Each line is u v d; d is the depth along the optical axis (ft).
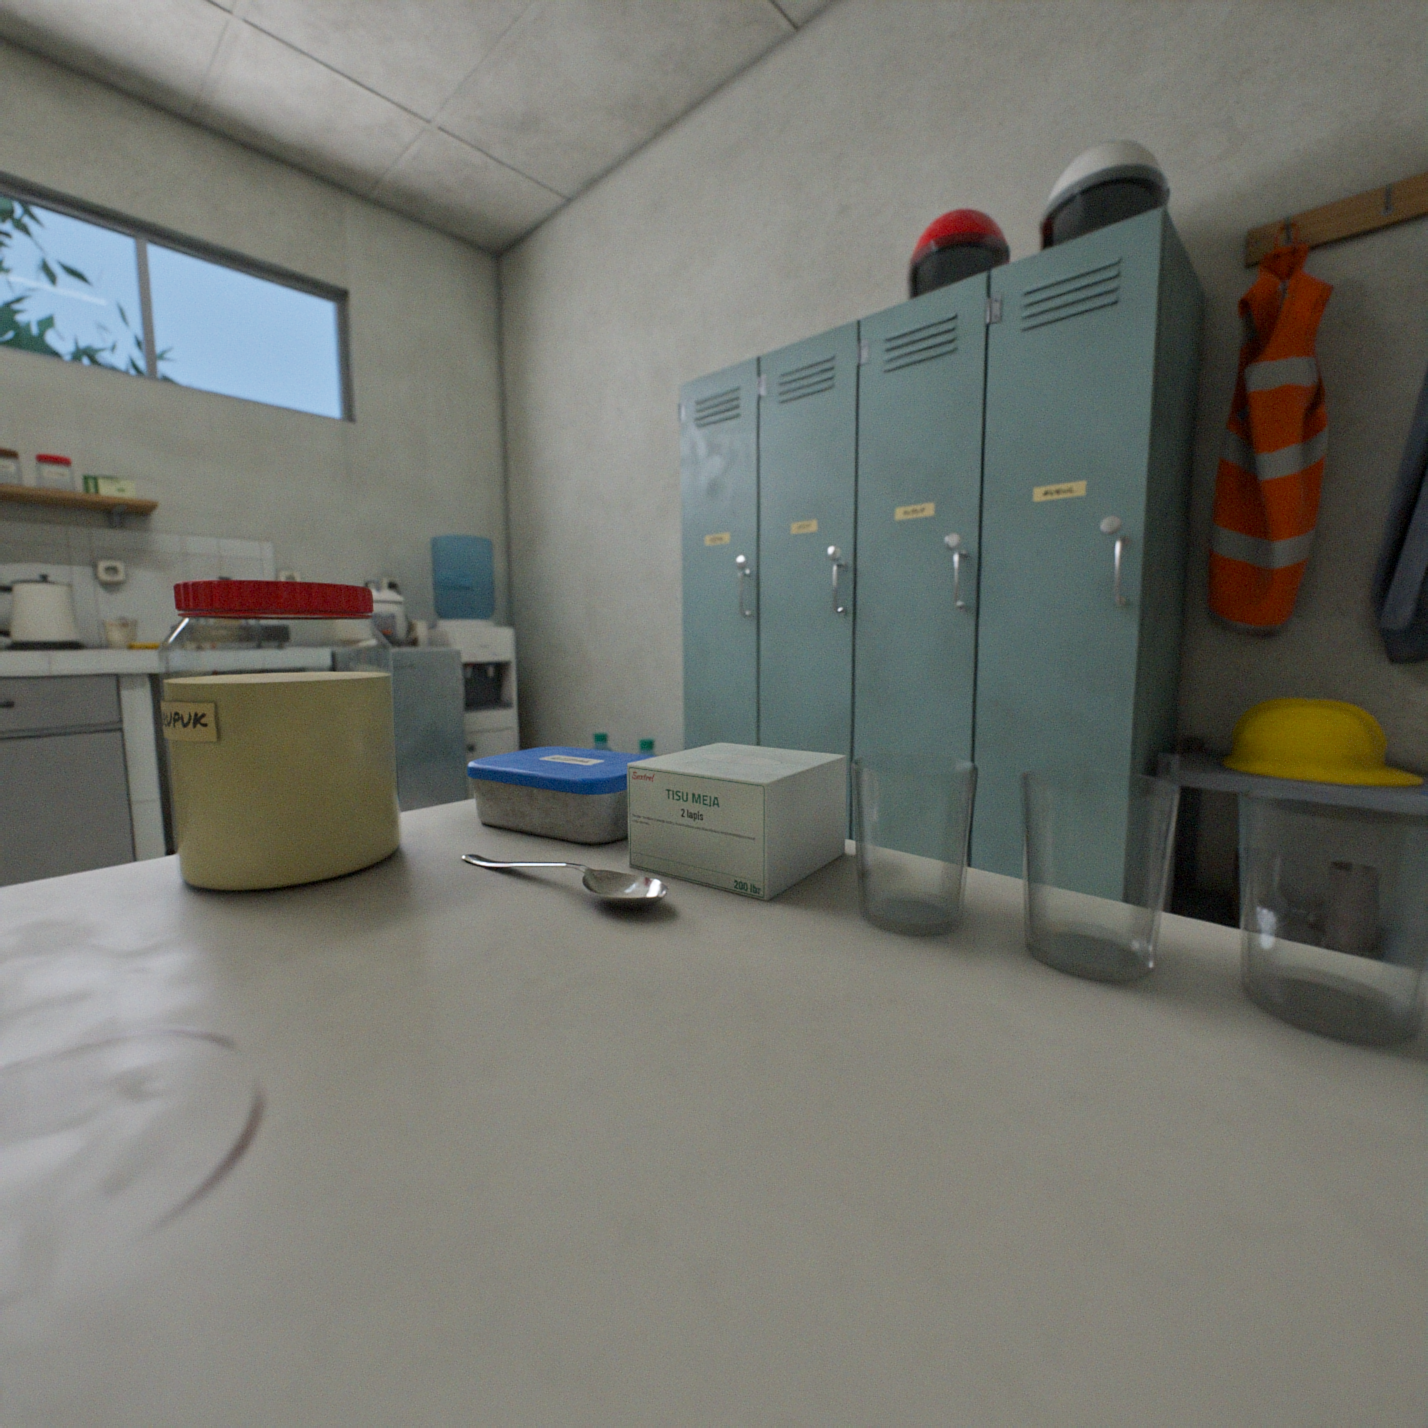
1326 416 4.191
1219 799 5.015
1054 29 5.349
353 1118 0.760
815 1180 0.670
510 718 10.339
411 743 8.713
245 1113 0.769
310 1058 0.870
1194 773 4.283
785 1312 0.539
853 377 5.243
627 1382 0.489
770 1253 0.591
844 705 5.532
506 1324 0.531
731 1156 0.702
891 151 6.333
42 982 1.067
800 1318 0.535
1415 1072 0.830
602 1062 0.858
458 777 9.207
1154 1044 0.890
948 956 1.137
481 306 10.794
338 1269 0.578
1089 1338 0.518
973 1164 0.689
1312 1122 0.746
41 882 1.509
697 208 8.001
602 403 9.461
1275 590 4.332
